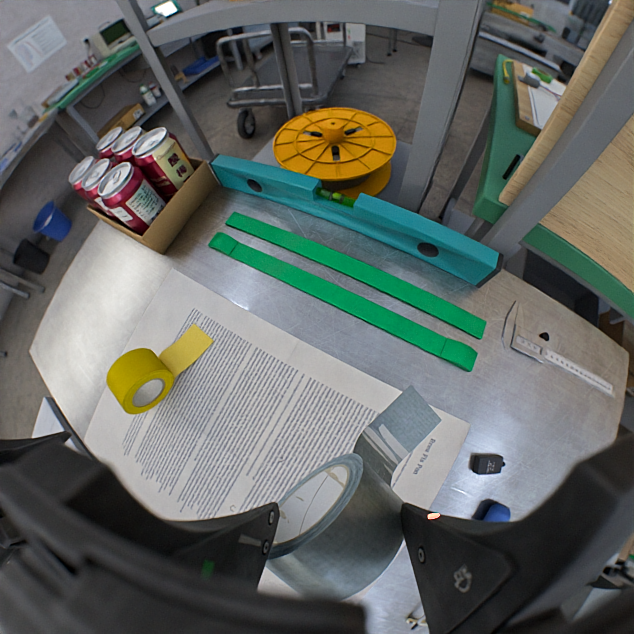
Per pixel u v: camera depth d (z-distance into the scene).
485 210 0.267
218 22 0.189
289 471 0.229
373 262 0.291
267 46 2.207
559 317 0.242
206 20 0.187
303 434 0.240
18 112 0.828
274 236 0.311
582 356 0.221
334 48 1.421
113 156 0.294
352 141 0.524
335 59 1.332
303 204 0.307
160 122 1.813
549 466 0.189
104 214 0.341
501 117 0.300
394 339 0.261
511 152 0.271
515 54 1.140
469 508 0.193
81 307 0.325
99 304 0.321
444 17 0.114
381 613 0.158
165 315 0.299
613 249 0.174
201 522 0.059
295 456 0.233
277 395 0.255
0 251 1.167
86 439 0.255
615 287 0.203
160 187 0.300
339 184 0.558
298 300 0.286
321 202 0.289
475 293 0.266
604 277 0.209
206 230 0.334
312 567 0.077
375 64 1.773
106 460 0.244
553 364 0.226
